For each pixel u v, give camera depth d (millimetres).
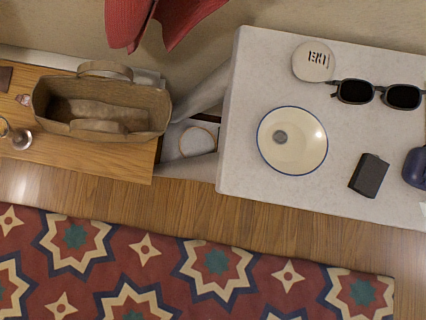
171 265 1229
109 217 1269
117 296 1215
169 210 1272
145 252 1237
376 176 492
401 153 510
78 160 849
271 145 507
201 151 1109
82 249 1241
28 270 1232
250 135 516
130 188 1287
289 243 1249
